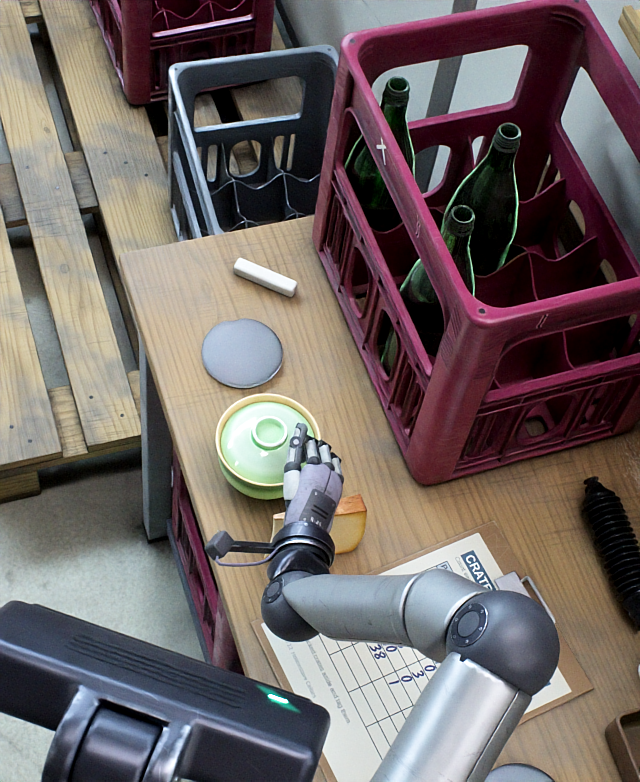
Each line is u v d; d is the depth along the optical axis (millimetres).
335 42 2645
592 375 1494
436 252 1353
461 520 1596
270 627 1325
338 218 1661
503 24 1545
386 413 1644
